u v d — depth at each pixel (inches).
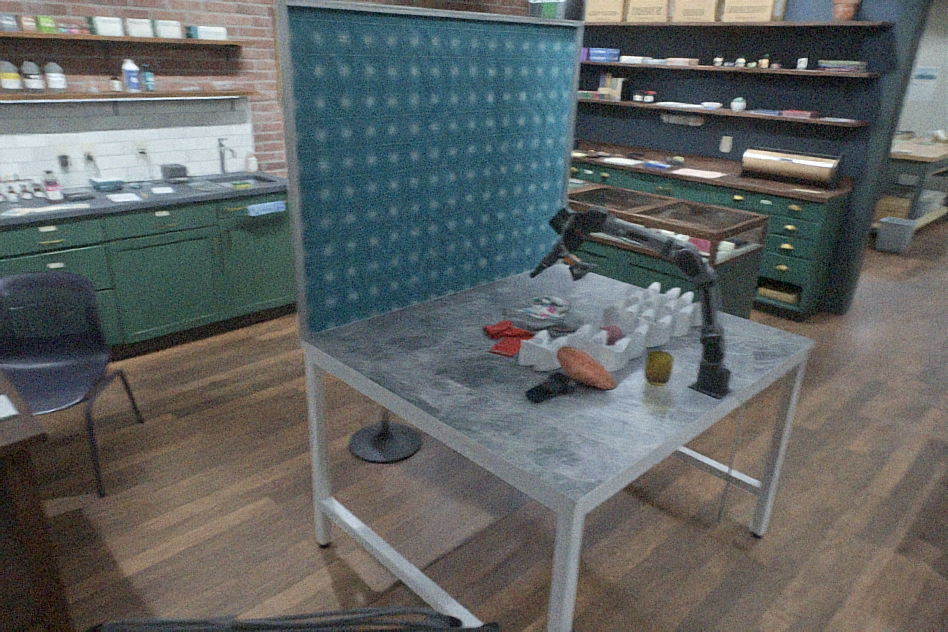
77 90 150.71
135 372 147.37
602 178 220.47
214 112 171.81
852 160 183.54
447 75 91.03
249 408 134.60
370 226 89.33
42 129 147.09
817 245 178.42
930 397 149.11
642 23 206.42
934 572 98.19
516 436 66.51
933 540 104.77
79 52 148.94
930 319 194.23
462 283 105.06
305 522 103.36
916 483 118.60
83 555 95.50
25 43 141.90
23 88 143.75
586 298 104.27
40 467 114.34
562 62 106.38
